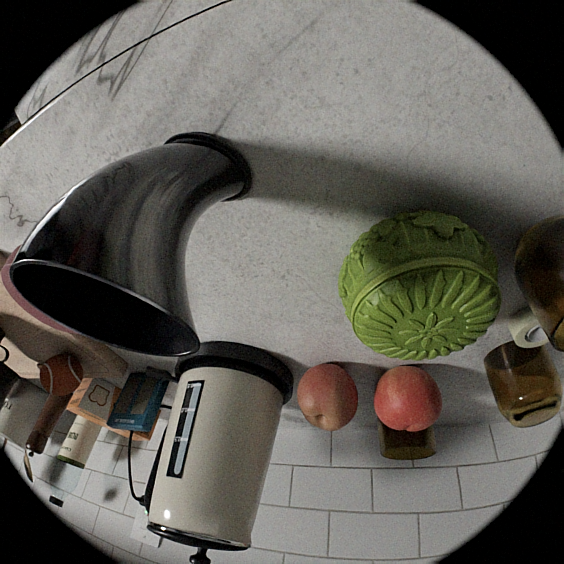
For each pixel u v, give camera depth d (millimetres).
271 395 356
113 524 512
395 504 423
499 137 155
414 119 158
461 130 157
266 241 240
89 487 589
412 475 446
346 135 171
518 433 427
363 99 155
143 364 451
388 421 317
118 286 87
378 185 192
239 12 130
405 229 175
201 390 331
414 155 173
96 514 534
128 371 483
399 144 170
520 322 252
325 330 319
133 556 453
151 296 91
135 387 448
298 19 130
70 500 570
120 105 171
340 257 242
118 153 197
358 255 192
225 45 143
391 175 185
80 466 541
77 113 176
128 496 554
